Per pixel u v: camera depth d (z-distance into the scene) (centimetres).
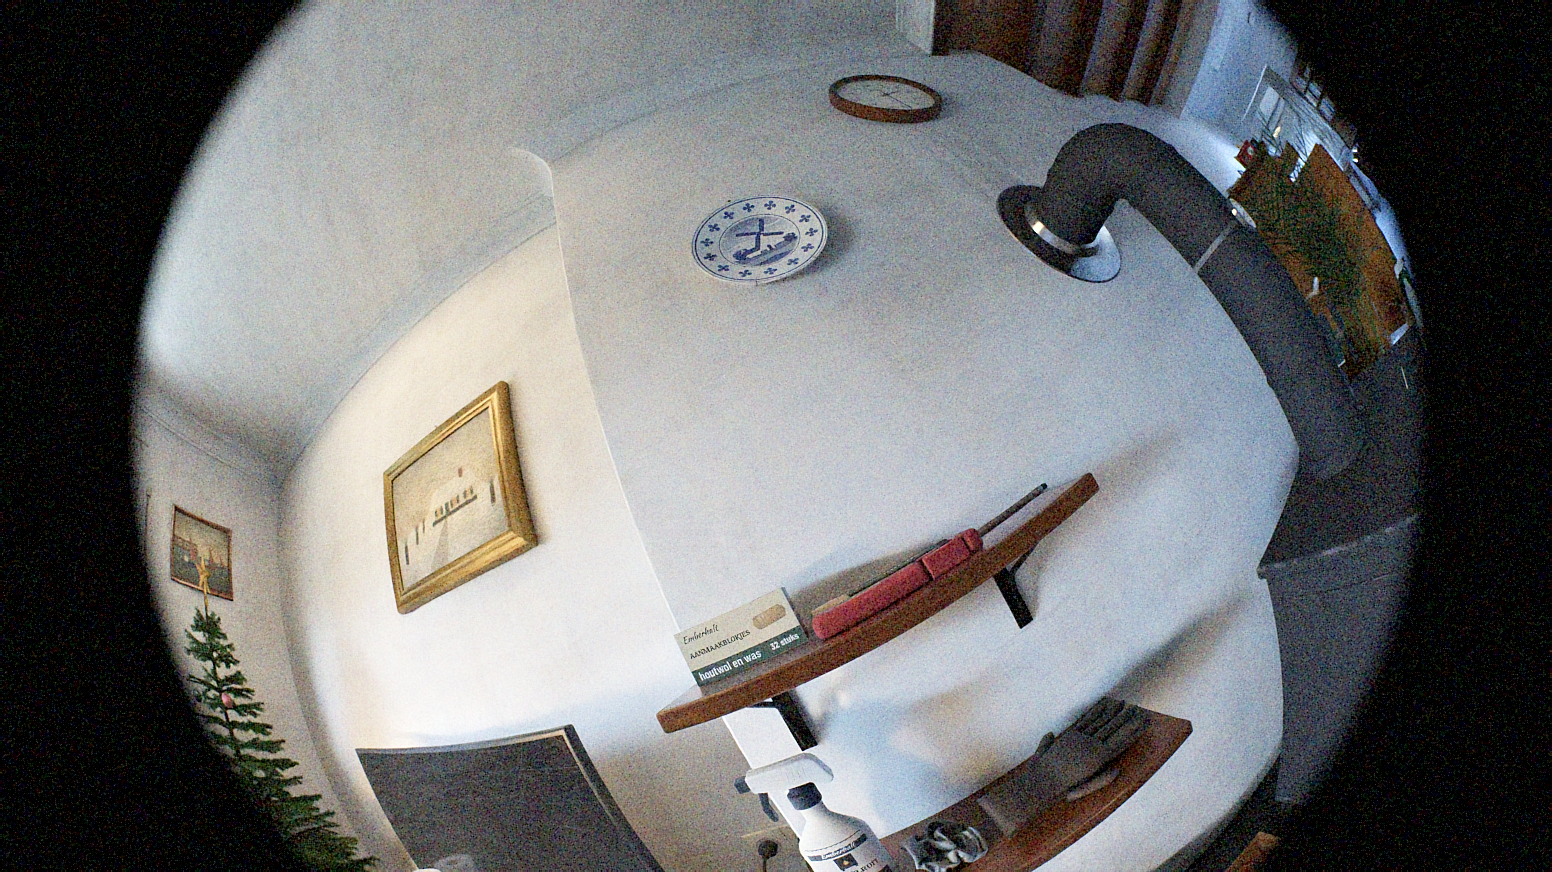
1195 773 22.6
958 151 77.2
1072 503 29.3
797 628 35.4
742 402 57.3
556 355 95.3
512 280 110.9
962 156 76.2
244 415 66.7
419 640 69.5
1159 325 54.9
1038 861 15.9
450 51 48.8
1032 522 29.3
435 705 62.4
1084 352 54.6
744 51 98.5
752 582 48.2
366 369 110.4
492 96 72.1
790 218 68.8
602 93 93.0
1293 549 18.6
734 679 30.4
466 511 79.3
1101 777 20.5
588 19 65.8
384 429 96.9
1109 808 16.6
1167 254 61.6
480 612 72.0
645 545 51.2
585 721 62.1
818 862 24.6
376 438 96.3
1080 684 37.1
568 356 94.5
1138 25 78.5
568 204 84.1
